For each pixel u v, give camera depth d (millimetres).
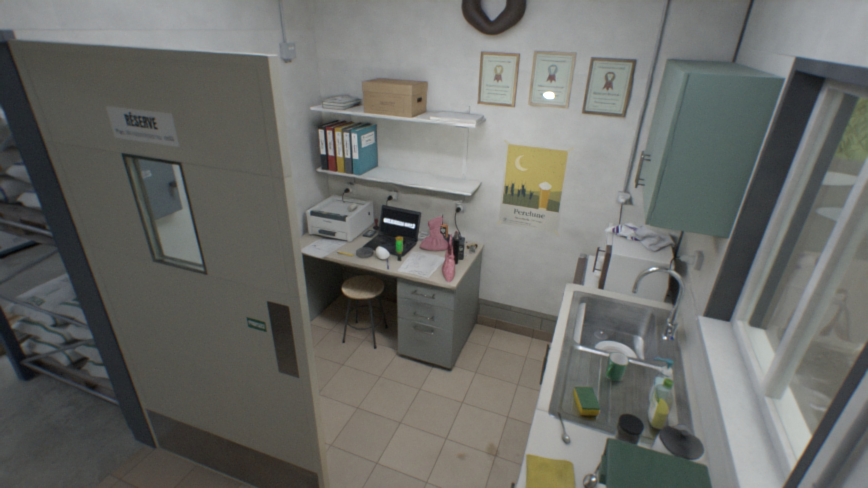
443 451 2527
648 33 2398
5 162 2247
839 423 880
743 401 1471
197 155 1475
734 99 1603
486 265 3365
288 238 1489
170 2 2098
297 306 1612
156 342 2033
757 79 1555
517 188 3026
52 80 1562
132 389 2291
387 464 2442
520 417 2763
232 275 1663
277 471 2137
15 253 4442
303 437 1945
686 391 1772
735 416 1412
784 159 1571
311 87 3181
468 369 3135
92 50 1442
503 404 2854
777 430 1311
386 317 3659
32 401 2764
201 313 1826
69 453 2446
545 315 3354
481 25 2584
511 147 2926
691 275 2282
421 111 2928
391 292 3826
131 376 2244
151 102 1448
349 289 3198
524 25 2604
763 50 1831
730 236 1782
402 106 2799
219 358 1915
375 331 3489
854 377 861
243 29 2525
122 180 1654
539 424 1608
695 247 2314
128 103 1484
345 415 2738
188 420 2228
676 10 2314
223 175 1472
